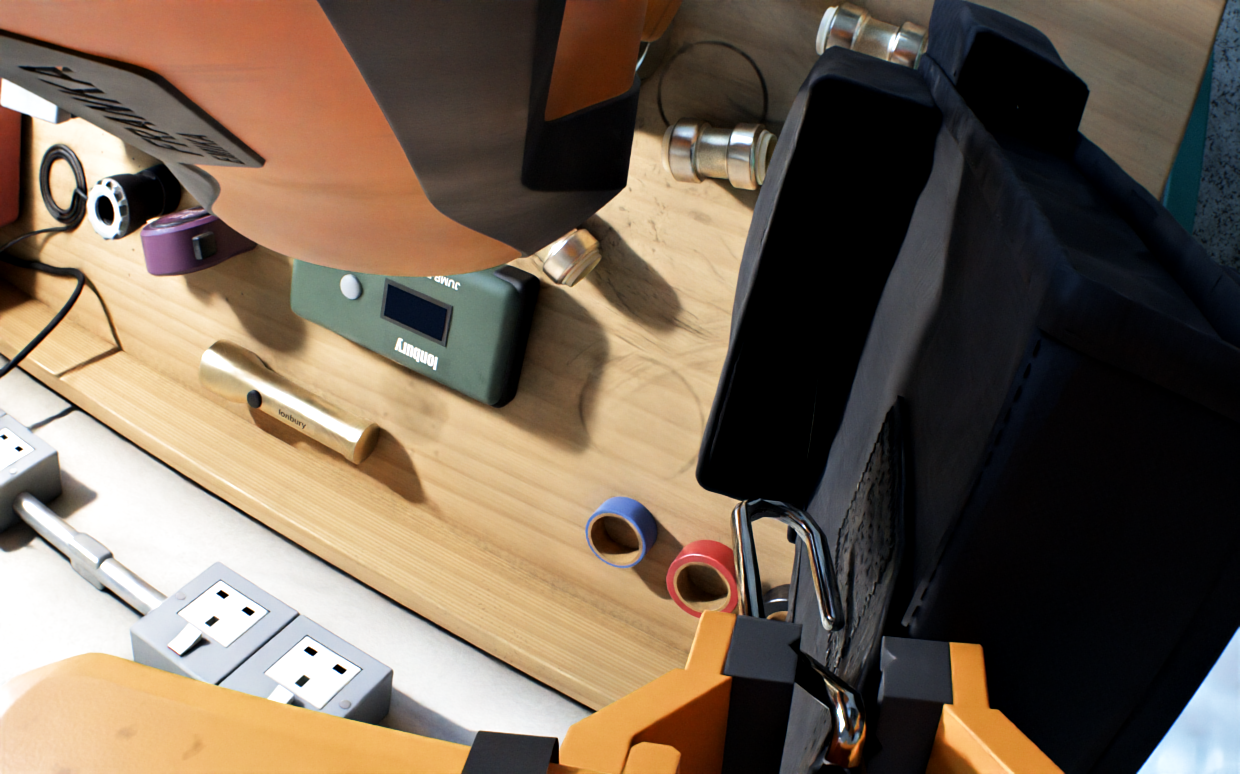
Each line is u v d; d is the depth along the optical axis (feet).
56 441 2.442
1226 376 0.355
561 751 0.373
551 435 2.117
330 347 2.290
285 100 0.258
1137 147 1.356
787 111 1.600
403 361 2.063
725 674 0.425
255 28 0.194
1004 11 1.360
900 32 1.369
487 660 2.211
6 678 1.798
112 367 2.588
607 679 2.096
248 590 2.018
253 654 1.890
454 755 0.335
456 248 0.574
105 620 2.012
